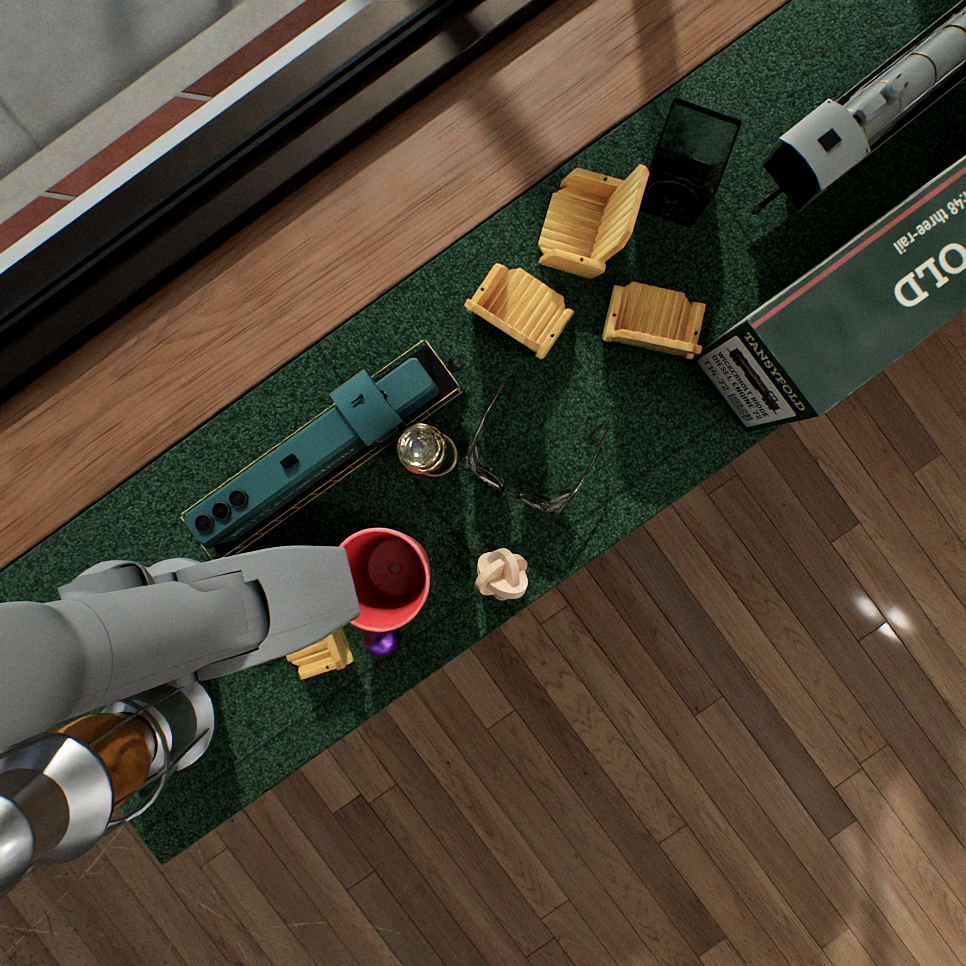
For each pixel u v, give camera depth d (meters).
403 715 1.201
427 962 1.212
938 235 0.470
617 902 1.209
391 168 0.608
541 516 0.615
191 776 0.622
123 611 0.289
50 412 0.614
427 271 0.610
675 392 0.612
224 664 0.355
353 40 0.586
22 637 0.236
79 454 0.615
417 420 0.579
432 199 0.608
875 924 1.209
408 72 0.587
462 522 0.616
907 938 1.210
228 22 0.633
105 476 0.615
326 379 0.613
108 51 1.171
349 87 0.587
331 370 0.612
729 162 0.607
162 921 1.211
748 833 1.205
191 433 0.618
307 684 0.620
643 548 1.193
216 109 0.632
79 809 0.440
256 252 0.610
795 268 0.609
